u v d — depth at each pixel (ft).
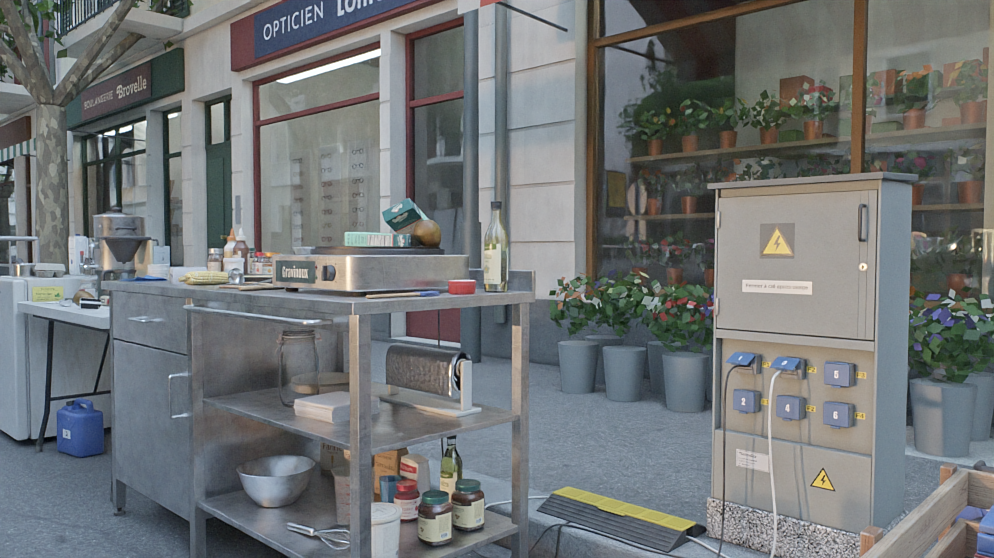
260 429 8.086
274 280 6.667
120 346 8.741
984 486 4.400
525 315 6.768
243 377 7.923
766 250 6.893
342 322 5.567
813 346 6.736
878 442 6.349
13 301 11.973
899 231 6.603
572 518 7.774
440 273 6.512
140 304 8.280
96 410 11.810
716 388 7.320
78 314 9.742
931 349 10.428
